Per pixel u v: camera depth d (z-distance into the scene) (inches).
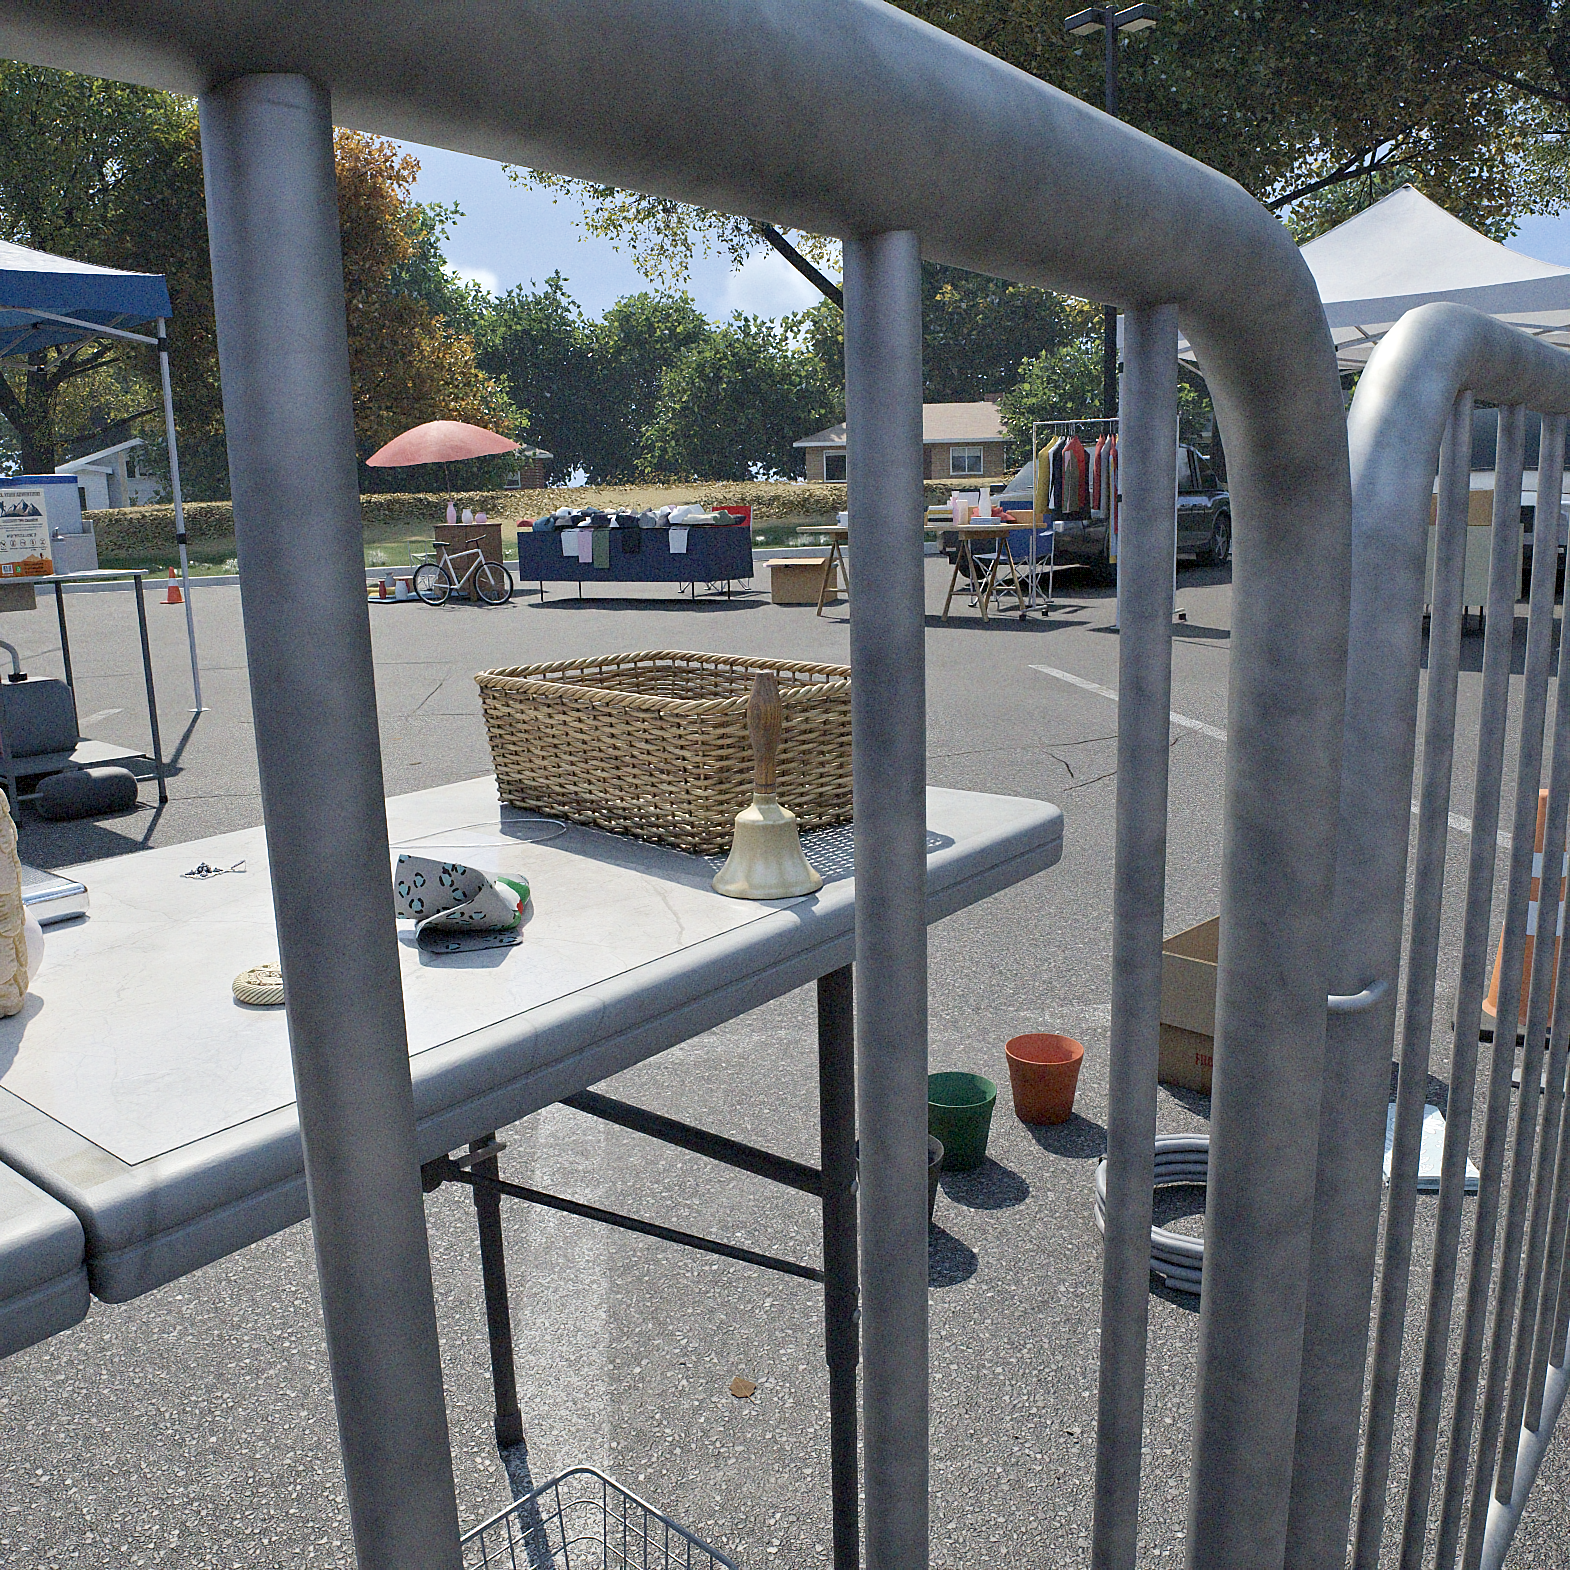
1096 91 929.53
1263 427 15.57
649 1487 55.69
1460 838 156.49
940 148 8.45
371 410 1315.19
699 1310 68.38
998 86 8.94
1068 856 153.72
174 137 1188.64
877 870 9.86
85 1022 29.86
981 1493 54.82
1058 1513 53.51
